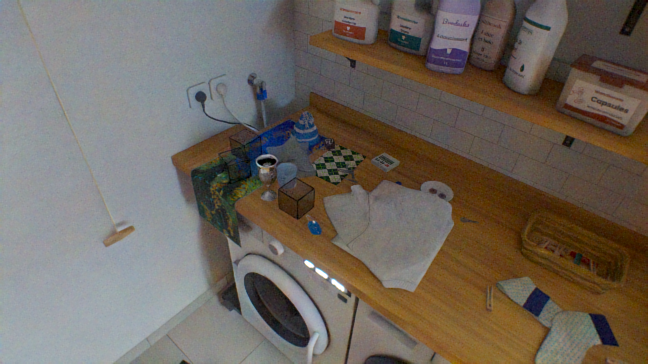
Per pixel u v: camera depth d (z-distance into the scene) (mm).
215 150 1354
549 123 838
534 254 997
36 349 1224
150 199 1333
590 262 998
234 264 1442
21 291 1099
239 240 1252
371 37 1122
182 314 1762
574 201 1119
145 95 1145
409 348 925
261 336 1746
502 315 886
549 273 989
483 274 978
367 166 1322
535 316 883
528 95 917
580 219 1117
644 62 861
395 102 1373
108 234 1257
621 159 985
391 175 1289
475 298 920
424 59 1068
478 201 1204
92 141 1077
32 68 883
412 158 1374
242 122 1446
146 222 1363
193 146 1368
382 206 1071
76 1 894
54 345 1274
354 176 1275
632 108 744
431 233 998
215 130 1432
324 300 1162
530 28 845
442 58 970
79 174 1089
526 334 849
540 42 833
